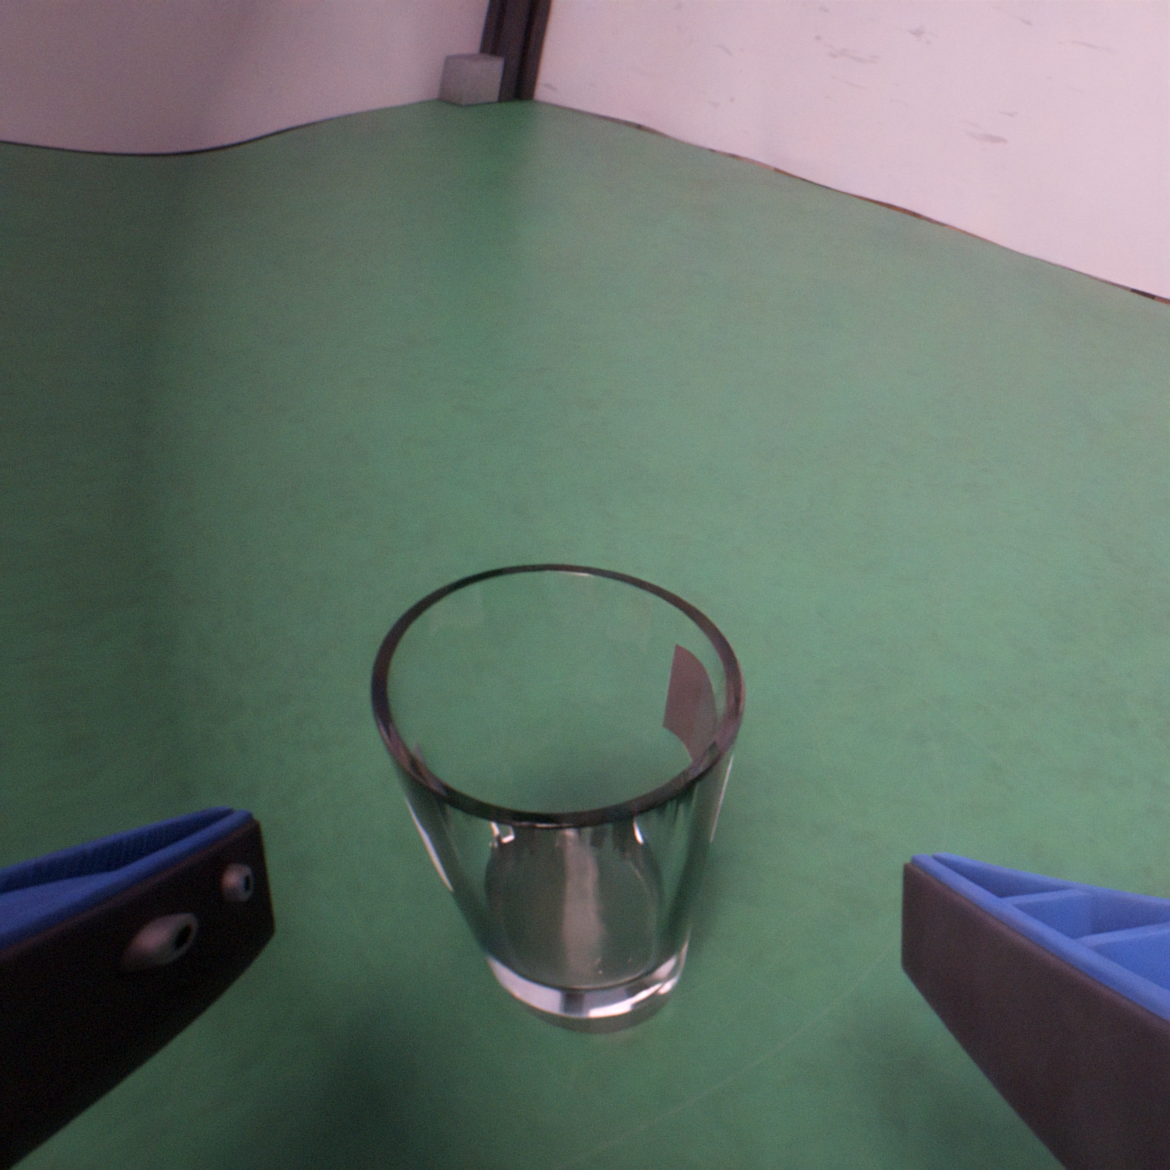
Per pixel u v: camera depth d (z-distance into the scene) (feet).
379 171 1.324
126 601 0.400
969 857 0.564
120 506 0.459
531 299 1.071
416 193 1.280
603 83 2.105
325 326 0.834
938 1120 0.398
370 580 0.566
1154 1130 0.174
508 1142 0.279
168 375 0.612
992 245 2.006
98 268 0.715
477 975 0.361
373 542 0.601
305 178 1.194
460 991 0.346
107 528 0.439
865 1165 0.362
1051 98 1.897
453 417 0.789
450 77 1.854
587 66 2.086
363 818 0.401
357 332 0.851
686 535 0.764
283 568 0.524
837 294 1.425
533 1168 0.274
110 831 0.298
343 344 0.819
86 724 0.332
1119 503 1.079
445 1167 0.249
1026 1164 0.389
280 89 1.330
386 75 1.672
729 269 1.382
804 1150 0.358
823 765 0.593
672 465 0.852
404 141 1.516
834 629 0.722
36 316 0.609
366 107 1.655
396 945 0.344
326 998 0.285
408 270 1.027
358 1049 0.273
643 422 0.904
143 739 0.337
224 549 0.496
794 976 0.448
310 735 0.424
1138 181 1.943
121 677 0.359
